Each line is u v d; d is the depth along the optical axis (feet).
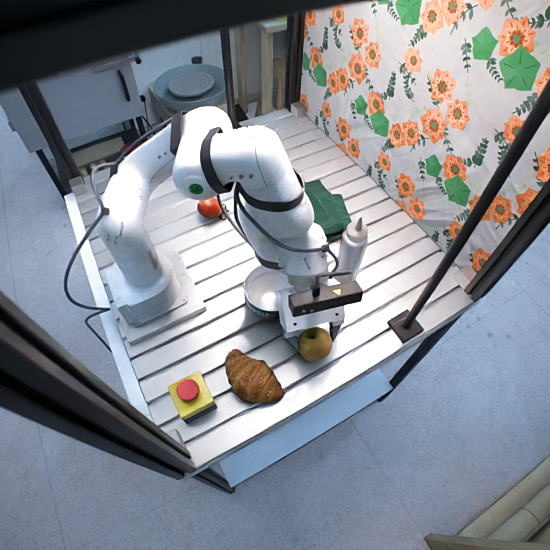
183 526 4.422
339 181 3.523
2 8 0.302
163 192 3.424
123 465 4.801
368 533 4.399
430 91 2.496
